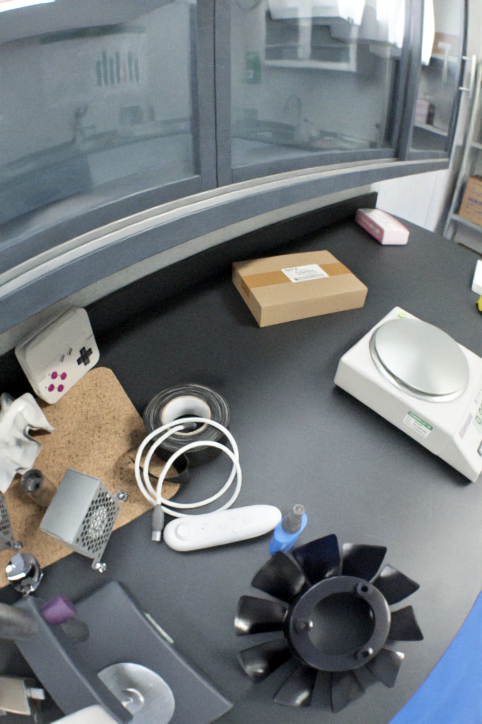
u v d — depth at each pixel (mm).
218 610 295
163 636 252
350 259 777
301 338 576
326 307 610
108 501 334
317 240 843
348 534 350
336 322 607
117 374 519
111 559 328
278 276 627
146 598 300
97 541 314
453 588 288
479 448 374
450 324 615
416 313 635
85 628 240
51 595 288
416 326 488
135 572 320
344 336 581
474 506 357
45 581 299
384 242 840
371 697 214
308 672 233
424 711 600
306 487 394
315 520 364
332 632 273
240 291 655
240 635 274
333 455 423
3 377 472
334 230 896
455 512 355
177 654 238
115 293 568
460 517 349
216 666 251
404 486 388
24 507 357
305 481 399
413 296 678
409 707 628
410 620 264
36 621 170
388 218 859
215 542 332
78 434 438
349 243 841
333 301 604
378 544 339
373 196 1019
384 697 211
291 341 570
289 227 801
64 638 176
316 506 376
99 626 249
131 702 189
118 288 579
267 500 383
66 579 305
